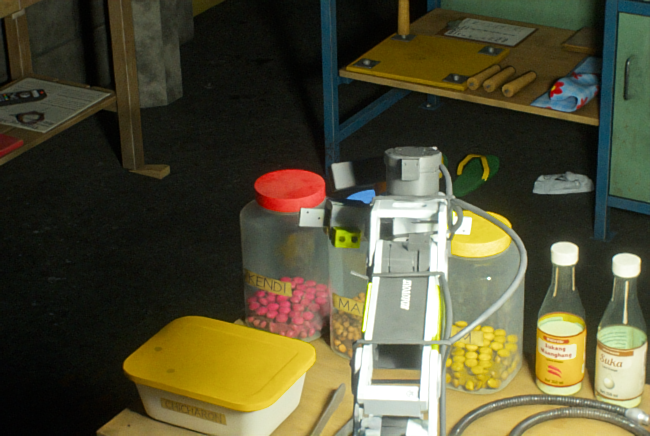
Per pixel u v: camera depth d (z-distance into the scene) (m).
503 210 4.374
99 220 4.385
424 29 4.717
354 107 5.026
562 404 2.179
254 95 5.133
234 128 4.907
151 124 4.951
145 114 5.020
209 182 4.577
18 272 4.137
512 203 4.410
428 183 1.797
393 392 1.544
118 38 4.482
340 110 5.008
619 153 4.081
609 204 4.150
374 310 1.653
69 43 5.030
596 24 4.669
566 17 4.708
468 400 2.202
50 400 3.607
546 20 4.745
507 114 4.946
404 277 1.705
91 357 3.762
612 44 3.971
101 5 5.125
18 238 4.304
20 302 4.000
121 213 4.419
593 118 4.118
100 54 5.170
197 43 5.554
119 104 4.575
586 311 3.889
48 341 3.831
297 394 2.174
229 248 4.222
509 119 4.912
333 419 2.170
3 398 3.619
